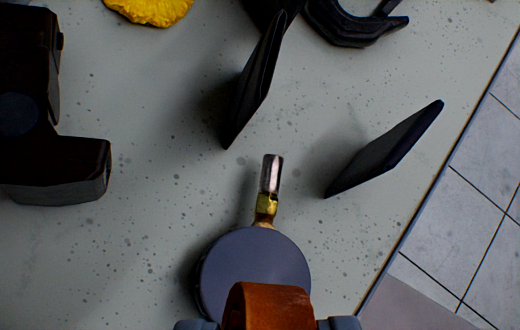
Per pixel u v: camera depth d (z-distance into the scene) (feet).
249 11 1.330
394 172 1.351
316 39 1.387
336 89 1.364
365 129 1.358
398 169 1.356
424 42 1.489
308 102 1.331
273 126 1.287
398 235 1.308
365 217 1.295
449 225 4.783
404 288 1.840
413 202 1.344
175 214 1.166
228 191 1.214
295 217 1.244
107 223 1.120
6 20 0.984
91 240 1.102
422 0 1.528
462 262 4.725
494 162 5.115
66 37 1.197
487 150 5.127
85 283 1.077
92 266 1.089
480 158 5.077
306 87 1.341
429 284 4.575
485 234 4.872
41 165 0.912
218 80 1.277
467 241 4.796
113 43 1.226
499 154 5.158
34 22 0.999
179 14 1.275
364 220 1.292
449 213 4.816
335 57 1.389
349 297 1.231
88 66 1.195
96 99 1.181
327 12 1.342
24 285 1.042
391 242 1.298
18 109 0.914
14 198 1.017
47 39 1.000
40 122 0.932
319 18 1.343
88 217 1.112
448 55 1.502
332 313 1.209
